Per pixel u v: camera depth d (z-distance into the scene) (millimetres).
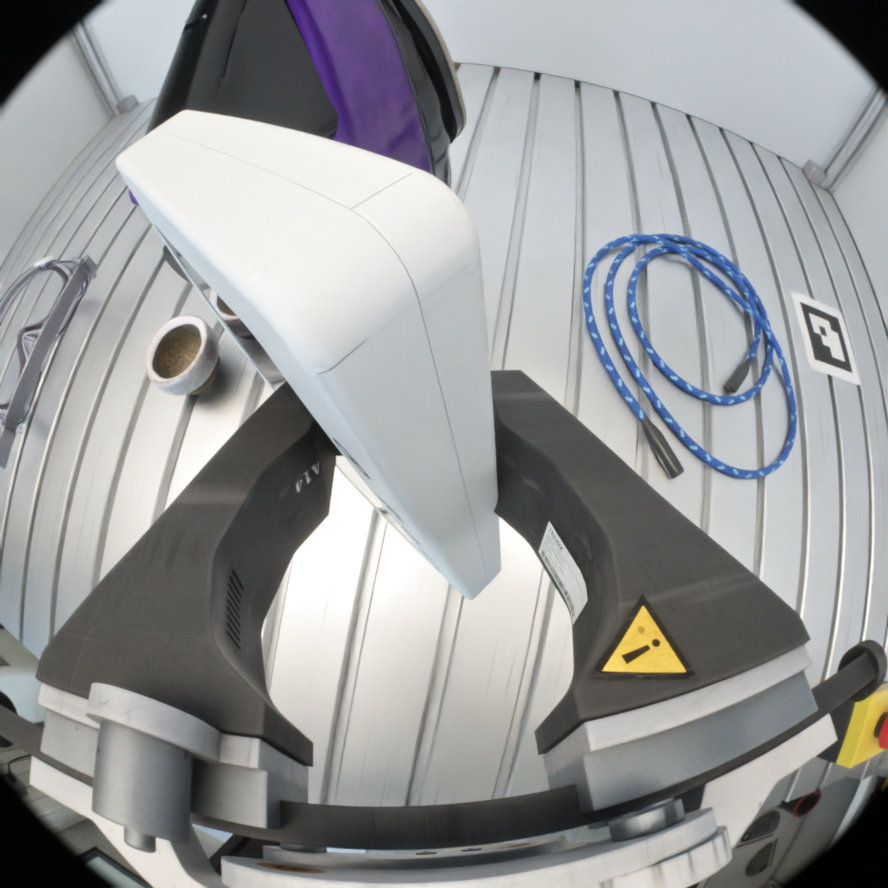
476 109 401
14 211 353
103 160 418
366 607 268
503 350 320
